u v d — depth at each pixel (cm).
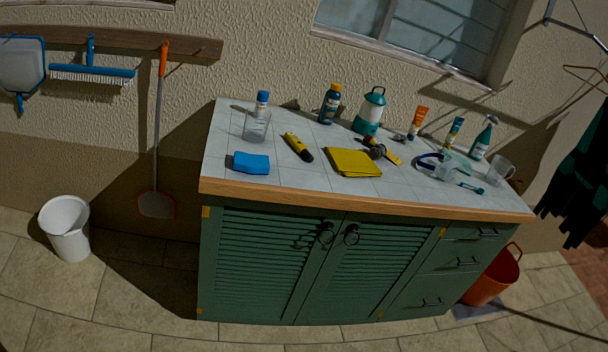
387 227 108.3
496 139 165.3
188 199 154.3
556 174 175.5
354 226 104.1
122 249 149.9
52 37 94.4
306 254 109.3
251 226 98.2
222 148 96.0
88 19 97.1
